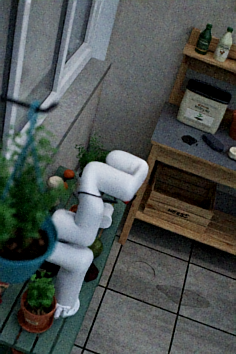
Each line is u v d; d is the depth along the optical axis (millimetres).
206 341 2750
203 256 3223
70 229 1581
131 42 2778
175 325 2795
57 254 1646
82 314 1856
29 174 900
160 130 2655
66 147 2561
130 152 3290
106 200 1581
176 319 2826
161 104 2981
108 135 3258
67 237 1598
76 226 1577
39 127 948
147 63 2833
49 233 1031
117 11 2546
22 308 1698
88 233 1575
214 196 3012
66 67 2364
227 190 3228
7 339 1726
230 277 3132
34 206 900
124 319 2766
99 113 3169
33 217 918
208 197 3163
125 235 3109
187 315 2859
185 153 2558
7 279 1013
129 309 2820
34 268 993
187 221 3004
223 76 2688
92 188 1515
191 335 2763
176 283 3018
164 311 2852
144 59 2822
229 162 2565
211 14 2511
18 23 1484
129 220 3017
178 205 2943
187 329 2788
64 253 1642
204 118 2673
